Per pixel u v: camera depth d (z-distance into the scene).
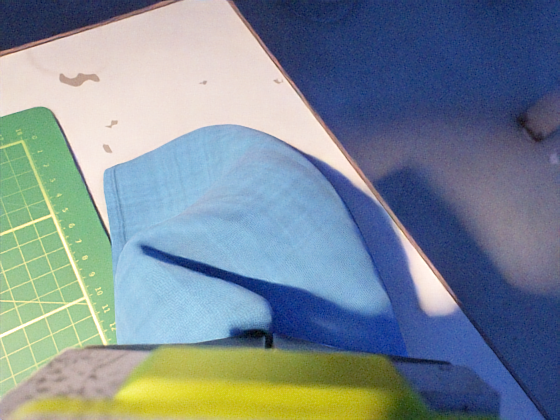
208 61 0.276
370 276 0.177
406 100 1.297
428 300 0.238
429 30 1.435
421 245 1.111
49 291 0.203
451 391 0.068
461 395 0.067
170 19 0.284
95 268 0.211
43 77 0.250
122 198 0.224
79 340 0.197
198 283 0.133
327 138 0.269
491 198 1.209
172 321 0.129
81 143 0.238
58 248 0.212
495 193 1.218
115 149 0.240
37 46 0.258
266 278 0.158
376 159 1.192
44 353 0.193
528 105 1.378
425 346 0.227
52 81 0.250
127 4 1.250
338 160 0.264
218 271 0.160
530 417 0.223
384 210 0.256
